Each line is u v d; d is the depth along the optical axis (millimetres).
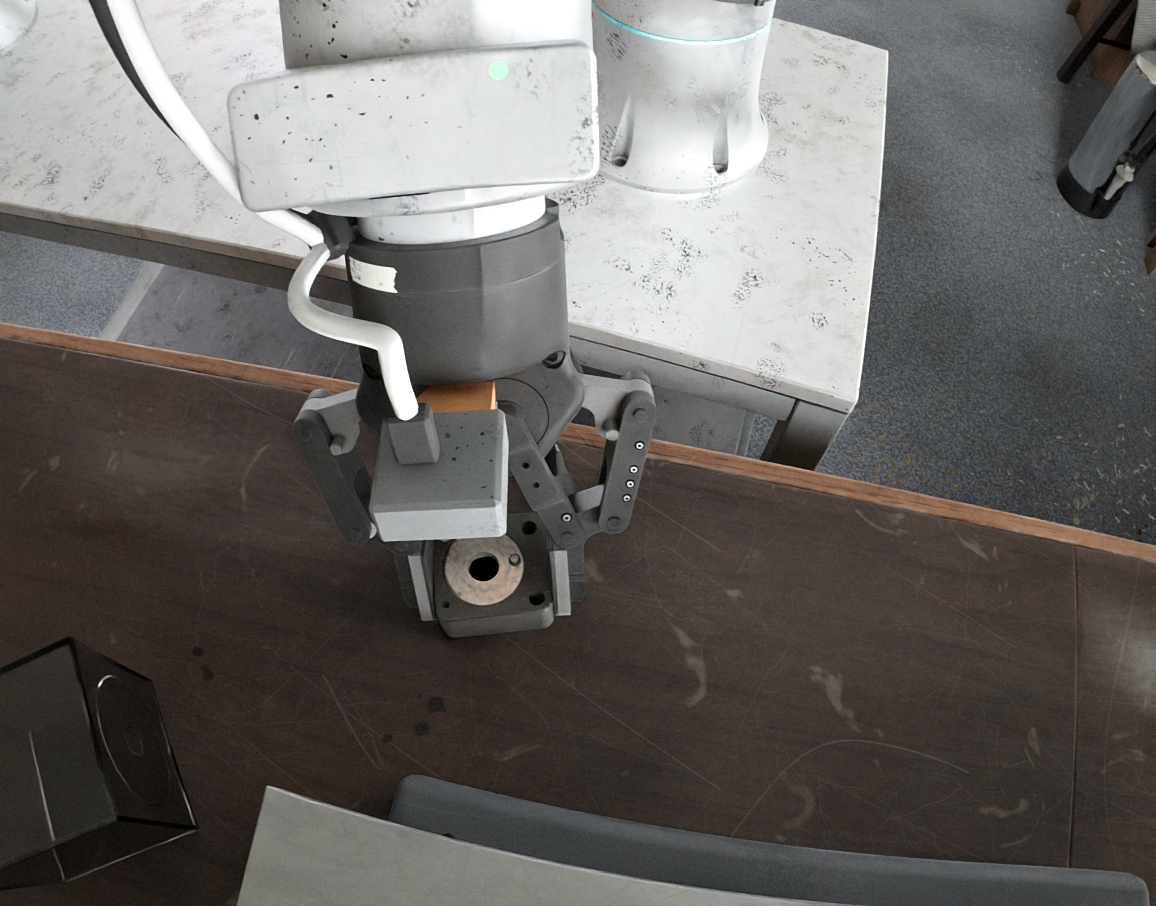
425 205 211
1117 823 323
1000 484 1401
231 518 377
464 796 282
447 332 244
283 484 386
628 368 527
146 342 1083
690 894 224
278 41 633
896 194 1722
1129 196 1818
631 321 499
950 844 321
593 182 552
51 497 376
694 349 492
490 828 276
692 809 328
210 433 397
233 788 320
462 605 336
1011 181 1787
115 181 551
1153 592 378
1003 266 1647
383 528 217
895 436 1434
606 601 368
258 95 176
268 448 394
